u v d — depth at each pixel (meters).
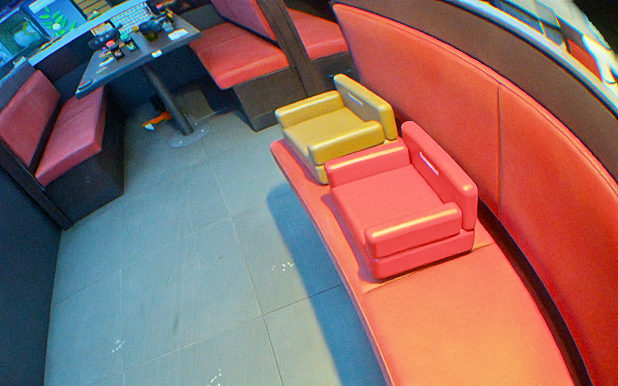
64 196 2.295
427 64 0.520
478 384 0.606
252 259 1.626
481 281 0.677
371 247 0.716
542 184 0.373
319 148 0.890
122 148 2.703
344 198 0.844
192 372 1.510
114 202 2.367
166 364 1.584
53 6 3.772
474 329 0.650
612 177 0.169
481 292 0.668
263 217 1.711
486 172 0.564
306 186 1.042
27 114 2.163
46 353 1.979
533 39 0.143
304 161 1.032
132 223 2.151
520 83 0.282
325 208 0.972
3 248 1.888
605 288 0.282
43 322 2.041
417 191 0.753
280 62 1.657
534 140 0.328
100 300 1.960
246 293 1.560
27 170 2.056
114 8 2.183
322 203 0.984
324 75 1.726
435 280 0.738
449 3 0.286
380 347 0.761
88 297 2.020
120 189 2.332
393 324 0.750
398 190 0.779
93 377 1.739
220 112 2.386
